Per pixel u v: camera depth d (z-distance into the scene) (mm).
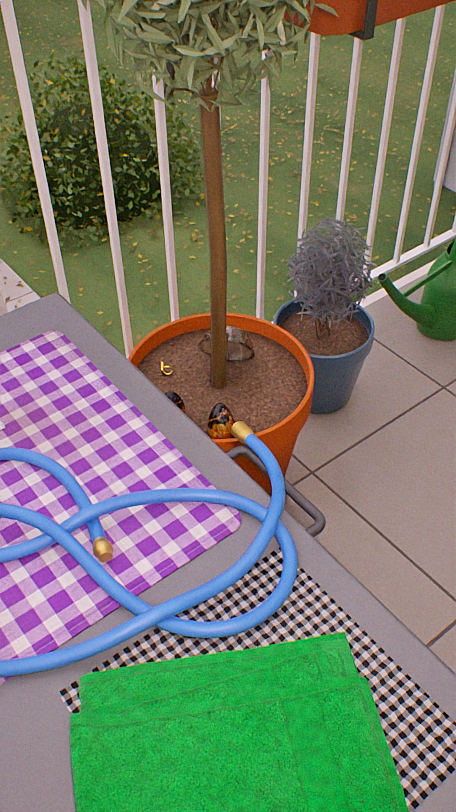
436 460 1577
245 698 664
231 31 858
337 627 729
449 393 1715
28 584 764
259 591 757
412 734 657
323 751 632
